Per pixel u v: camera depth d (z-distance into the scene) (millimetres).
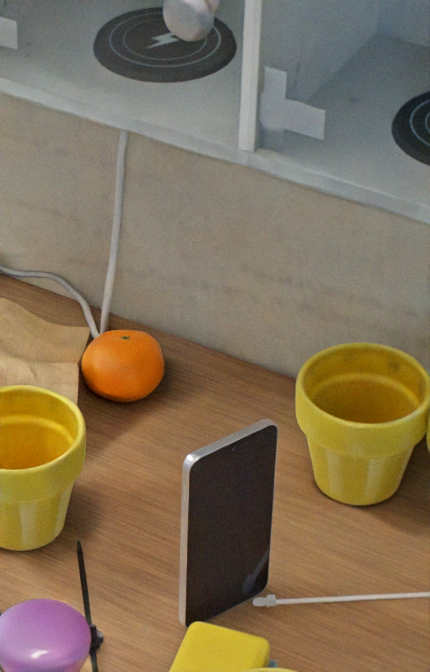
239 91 1317
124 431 1558
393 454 1422
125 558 1445
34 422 1467
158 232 1620
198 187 1566
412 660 1353
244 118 1243
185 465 1284
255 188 1532
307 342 1593
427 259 1474
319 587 1412
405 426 1408
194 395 1590
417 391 1461
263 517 1358
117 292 1689
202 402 1583
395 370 1476
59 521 1450
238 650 1313
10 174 1682
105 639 1381
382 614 1389
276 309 1593
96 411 1580
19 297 1706
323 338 1581
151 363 1563
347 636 1373
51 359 1592
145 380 1561
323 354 1472
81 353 1608
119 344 1566
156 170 1582
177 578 1426
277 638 1375
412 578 1415
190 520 1313
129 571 1434
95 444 1548
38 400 1457
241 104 1238
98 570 1436
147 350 1566
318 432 1427
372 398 1496
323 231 1517
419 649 1361
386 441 1411
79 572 1431
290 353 1611
